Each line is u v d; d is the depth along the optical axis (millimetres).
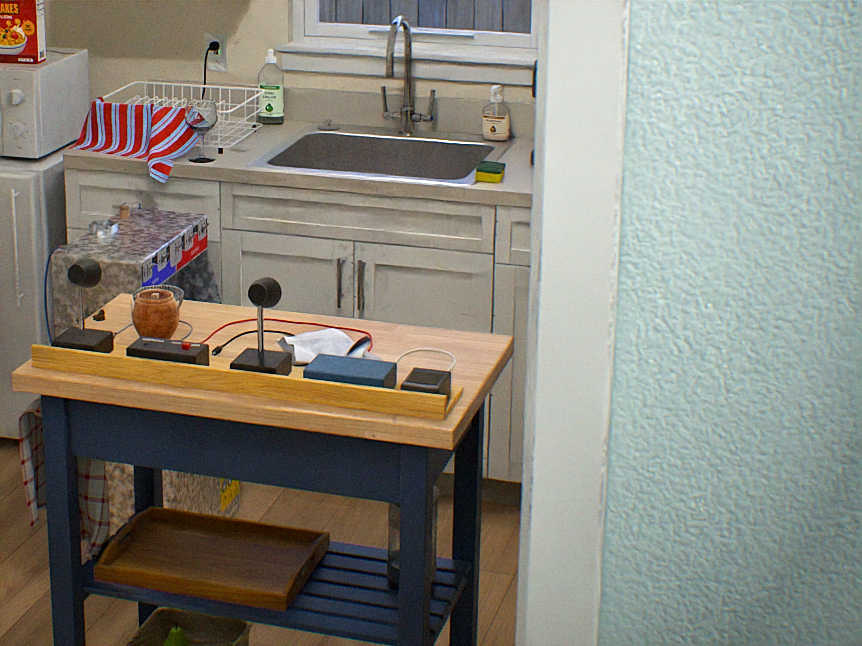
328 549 3520
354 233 4579
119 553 3484
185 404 3110
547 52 1261
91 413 3227
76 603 3350
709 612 1343
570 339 1310
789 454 1289
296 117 5192
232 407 3078
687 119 1253
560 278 1300
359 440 3047
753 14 1218
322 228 4608
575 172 1276
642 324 1304
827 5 1198
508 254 4445
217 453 3154
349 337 3348
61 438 3246
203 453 3164
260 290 3092
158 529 3595
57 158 5026
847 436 1270
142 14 5314
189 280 4575
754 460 1300
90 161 4792
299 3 5176
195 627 3690
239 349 3333
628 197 1283
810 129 1224
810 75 1214
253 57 5222
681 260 1281
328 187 4565
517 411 4554
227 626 3663
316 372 3061
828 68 1209
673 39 1242
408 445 2999
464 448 3406
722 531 1323
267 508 4719
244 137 4905
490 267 4471
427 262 4528
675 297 1289
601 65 1249
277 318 3505
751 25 1220
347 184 4544
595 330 1301
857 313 1245
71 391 3188
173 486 4226
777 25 1214
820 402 1271
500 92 4984
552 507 1350
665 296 1292
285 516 4670
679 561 1341
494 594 4232
